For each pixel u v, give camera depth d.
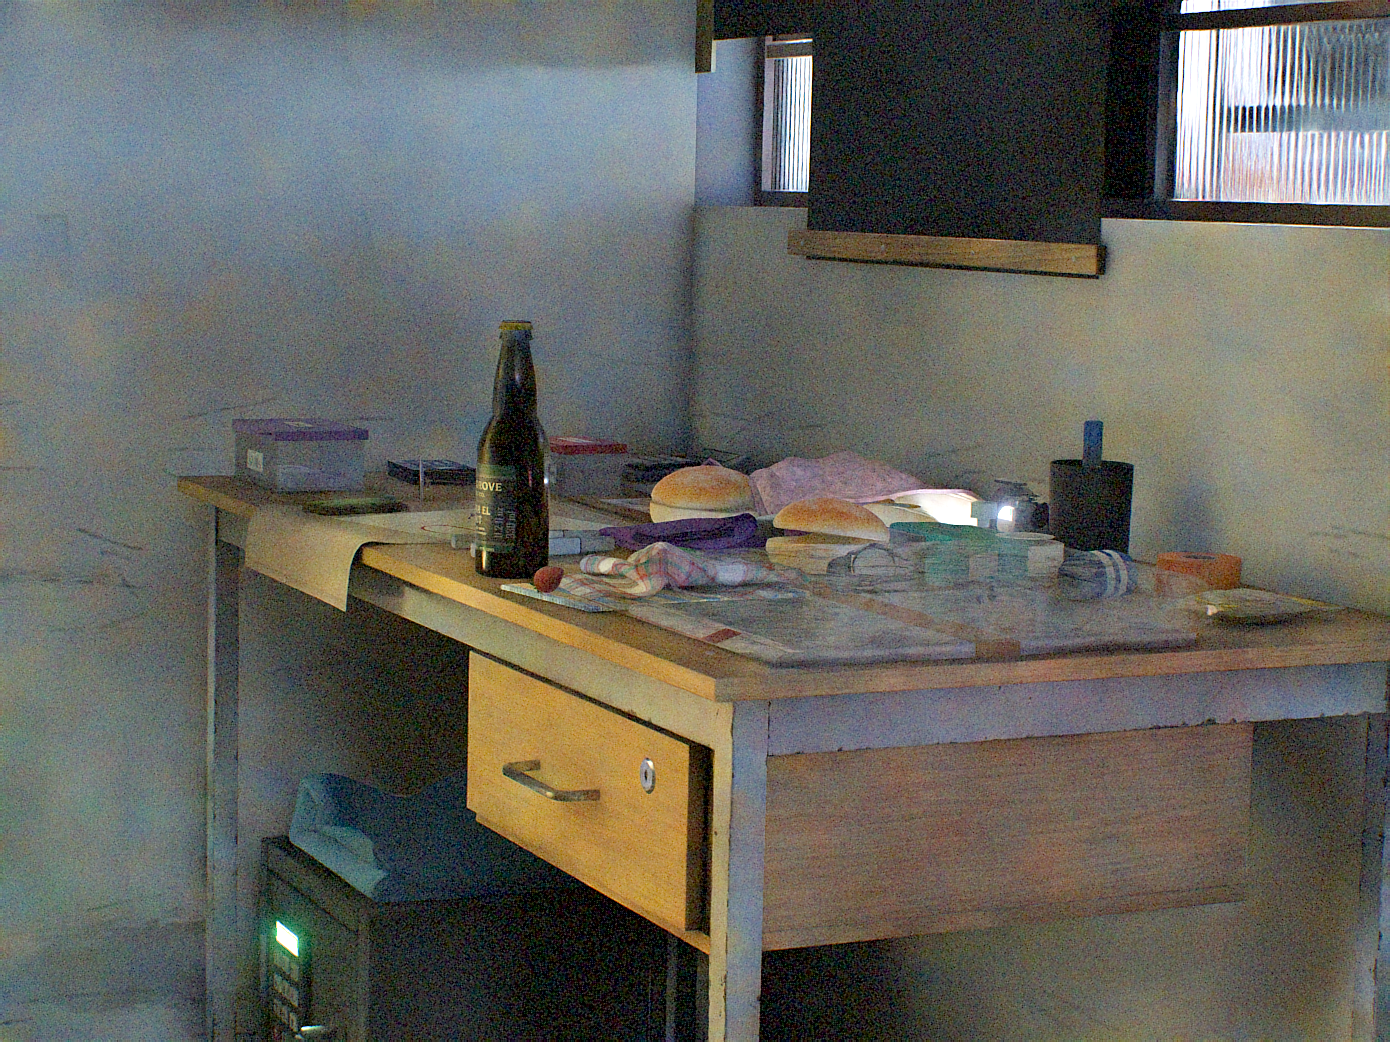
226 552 3.321
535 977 3.057
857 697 2.141
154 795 3.482
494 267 3.596
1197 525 2.723
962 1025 3.146
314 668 3.553
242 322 3.462
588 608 2.353
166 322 3.422
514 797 2.498
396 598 2.762
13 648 3.387
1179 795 2.355
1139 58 3.000
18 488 3.368
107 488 3.414
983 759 2.268
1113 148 3.048
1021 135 2.982
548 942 3.059
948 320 3.132
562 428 3.661
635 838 2.266
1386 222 2.598
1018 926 3.035
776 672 2.081
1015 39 2.988
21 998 3.438
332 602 2.785
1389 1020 2.396
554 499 3.196
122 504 3.424
